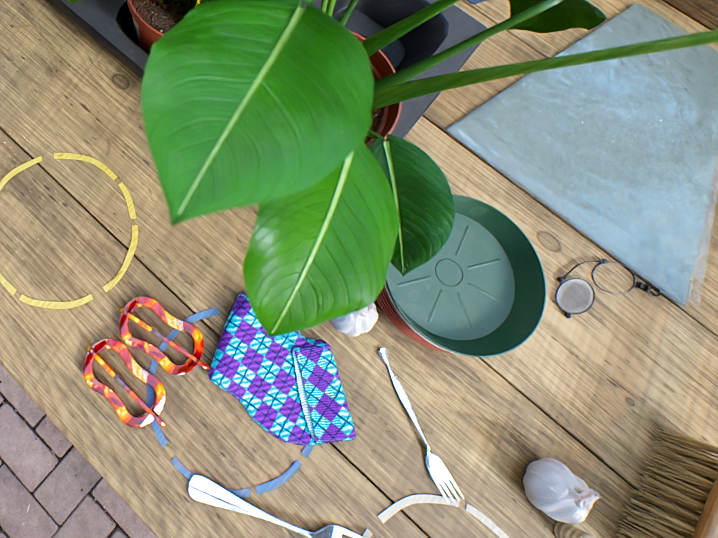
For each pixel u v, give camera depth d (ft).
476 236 1.556
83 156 1.751
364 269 0.842
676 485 1.386
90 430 1.499
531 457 1.464
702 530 1.255
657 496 1.431
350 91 0.713
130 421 1.473
